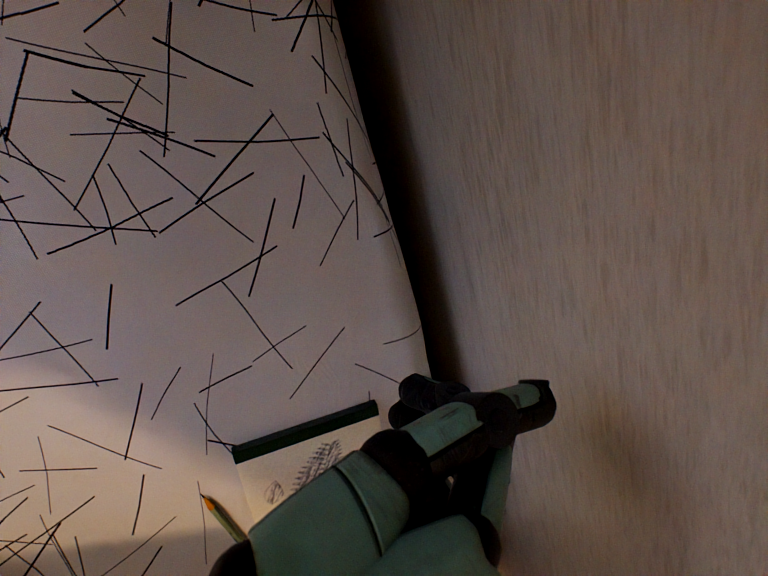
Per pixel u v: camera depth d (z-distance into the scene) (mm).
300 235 418
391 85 476
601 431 359
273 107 377
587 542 456
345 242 434
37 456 402
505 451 158
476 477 145
